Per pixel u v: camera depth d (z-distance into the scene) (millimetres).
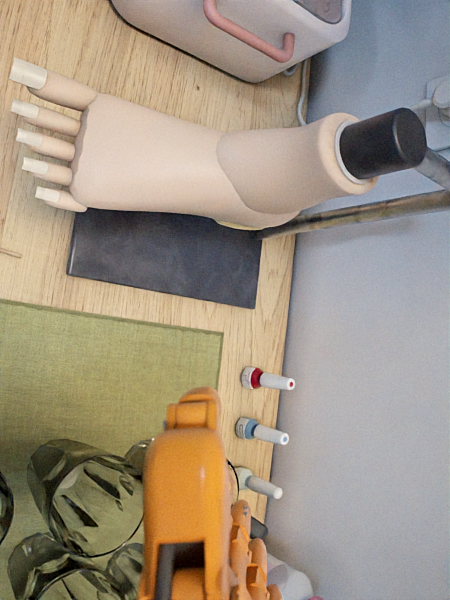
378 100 572
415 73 532
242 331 586
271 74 571
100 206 352
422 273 492
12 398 424
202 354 550
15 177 430
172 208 369
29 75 317
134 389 498
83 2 469
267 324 610
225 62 549
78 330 464
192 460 110
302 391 598
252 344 595
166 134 351
